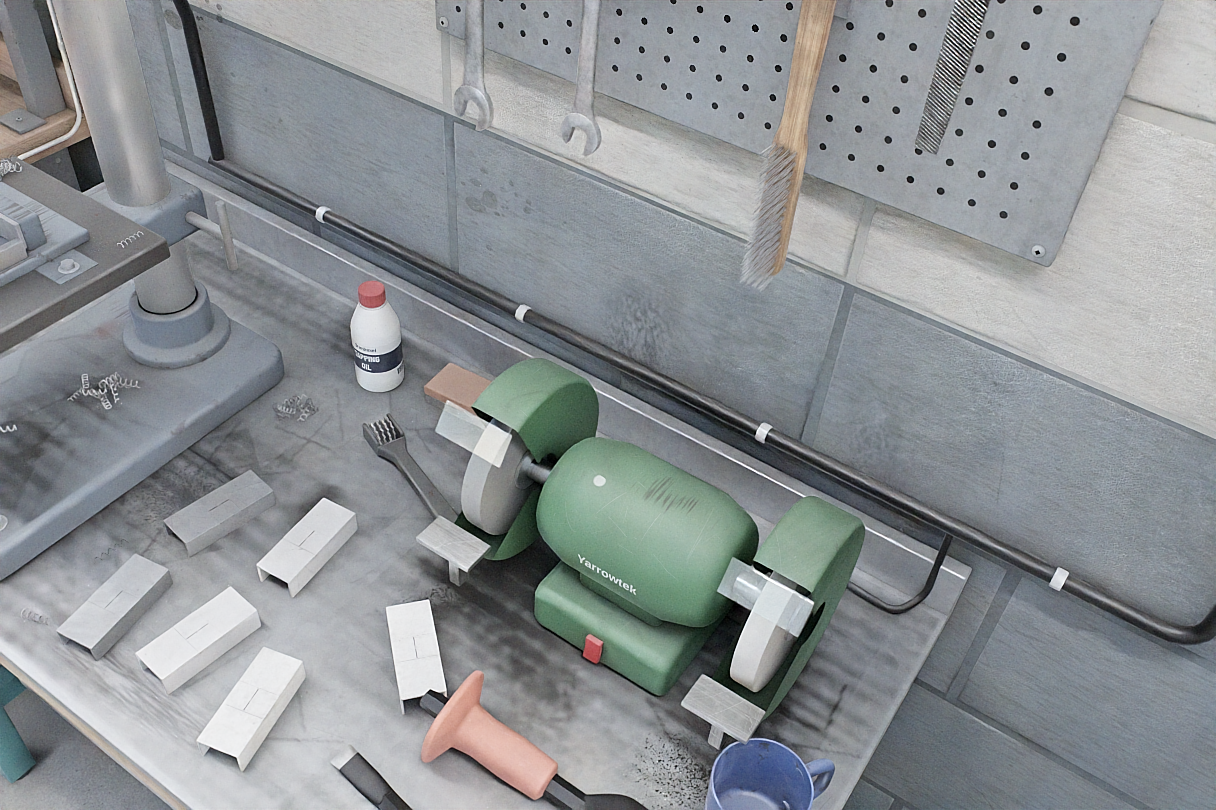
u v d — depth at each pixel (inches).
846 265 37.48
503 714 38.65
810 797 33.63
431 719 38.35
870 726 39.19
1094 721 42.62
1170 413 33.73
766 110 35.20
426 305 51.12
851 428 41.40
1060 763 45.11
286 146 51.94
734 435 45.29
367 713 38.36
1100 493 36.69
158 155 43.37
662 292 43.10
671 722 38.82
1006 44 29.77
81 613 39.62
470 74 39.37
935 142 29.92
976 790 49.07
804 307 39.48
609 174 41.28
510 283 48.05
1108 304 32.87
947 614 42.79
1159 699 40.17
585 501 37.02
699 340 43.40
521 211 45.14
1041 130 30.52
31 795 68.73
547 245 45.37
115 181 43.05
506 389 37.99
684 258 41.46
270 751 37.13
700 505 36.40
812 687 40.20
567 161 42.26
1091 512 37.31
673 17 35.26
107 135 41.61
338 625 40.89
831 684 40.34
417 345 52.44
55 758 70.57
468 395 48.75
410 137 46.60
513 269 47.42
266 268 56.00
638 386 47.01
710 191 39.01
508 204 45.35
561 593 39.88
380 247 50.56
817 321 39.50
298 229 54.56
